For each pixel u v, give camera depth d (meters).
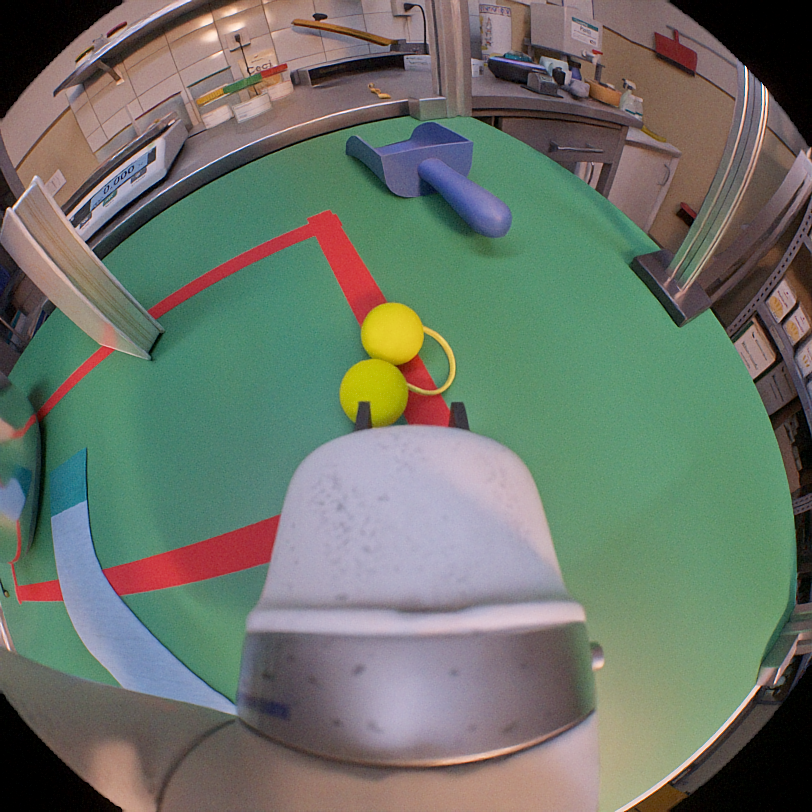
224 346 0.180
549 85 0.341
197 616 0.119
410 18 0.432
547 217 0.203
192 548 0.134
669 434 0.132
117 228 0.292
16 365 0.259
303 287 0.191
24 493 0.121
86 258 0.106
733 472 0.115
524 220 0.201
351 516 0.064
